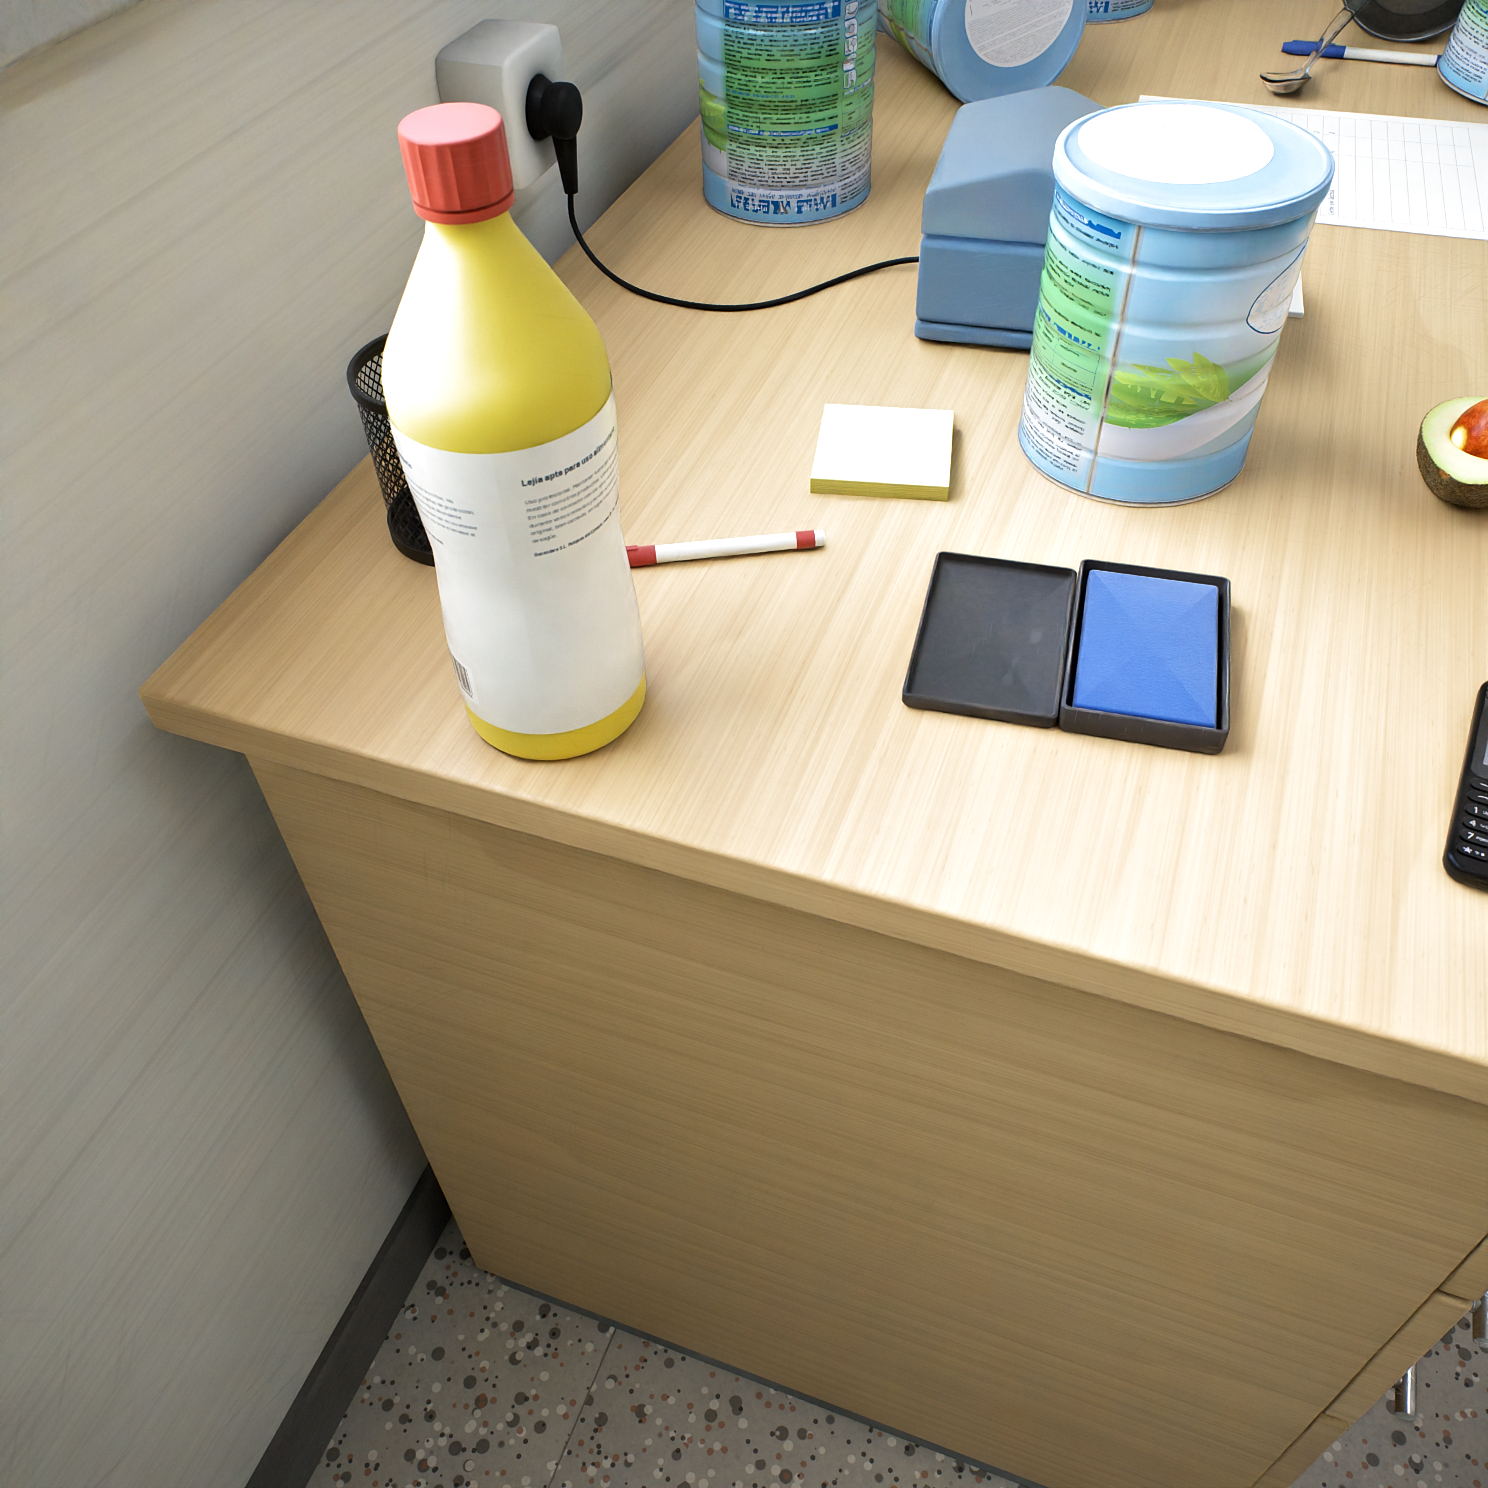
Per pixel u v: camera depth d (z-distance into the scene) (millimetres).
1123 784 570
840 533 699
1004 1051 617
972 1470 1060
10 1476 736
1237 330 635
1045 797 566
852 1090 696
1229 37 1185
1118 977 515
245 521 732
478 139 415
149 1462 865
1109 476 698
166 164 618
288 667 639
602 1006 731
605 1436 1086
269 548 757
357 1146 1037
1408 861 537
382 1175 1091
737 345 837
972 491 721
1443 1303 637
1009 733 593
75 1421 780
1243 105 1075
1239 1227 653
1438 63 1094
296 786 680
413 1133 1129
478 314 446
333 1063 969
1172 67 1139
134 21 582
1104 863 541
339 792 669
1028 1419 944
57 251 572
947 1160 713
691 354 831
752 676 624
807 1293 925
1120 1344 799
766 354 828
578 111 831
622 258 924
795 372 812
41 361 578
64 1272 739
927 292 802
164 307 638
